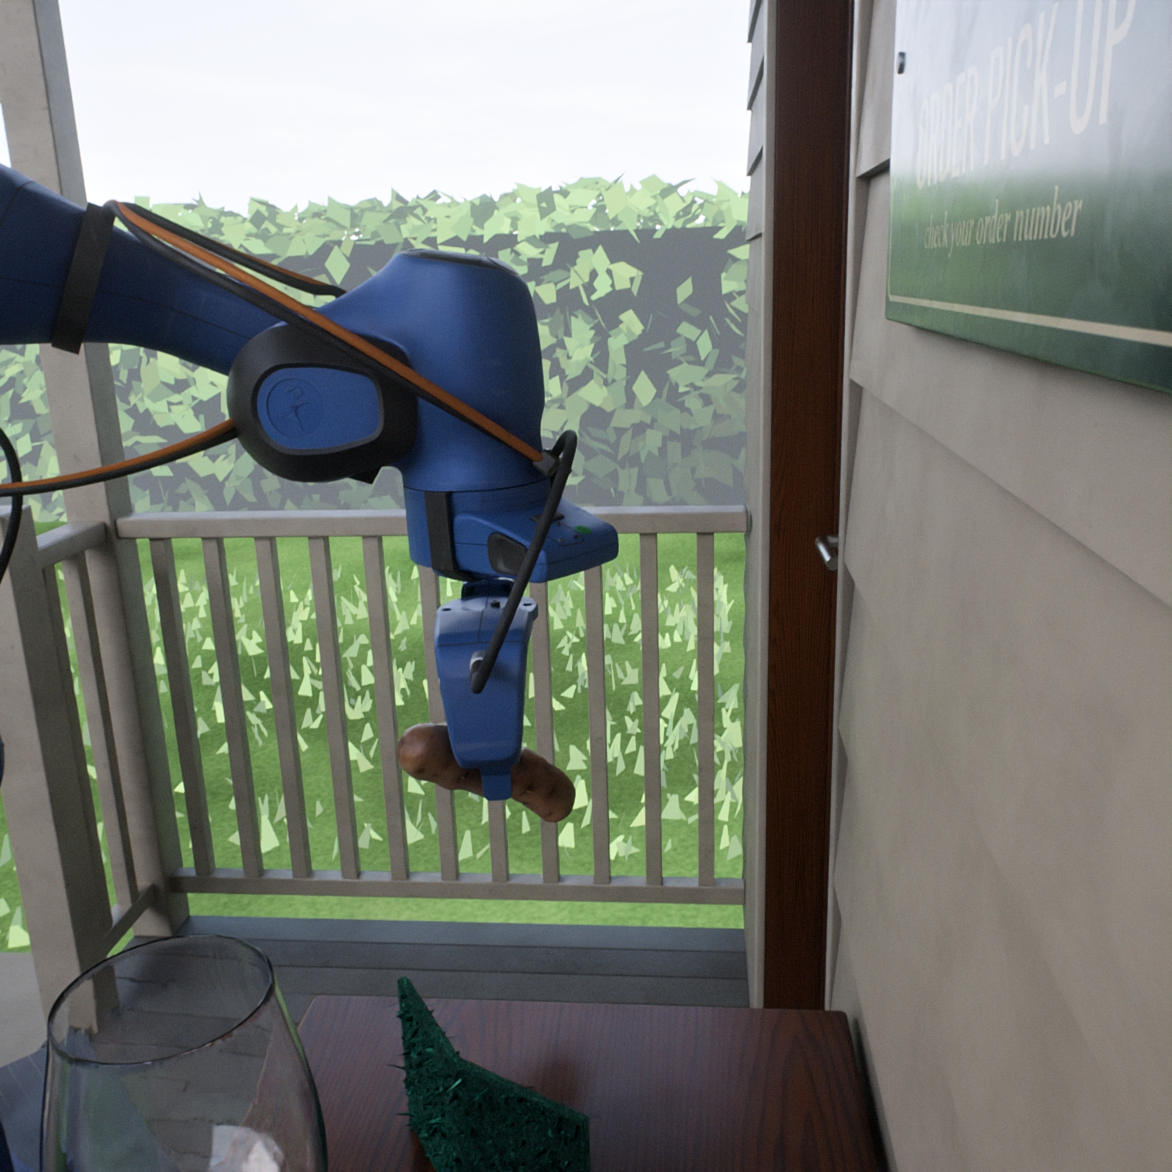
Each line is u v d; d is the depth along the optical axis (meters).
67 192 2.002
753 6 1.803
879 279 0.596
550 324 6.048
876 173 0.629
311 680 3.837
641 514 2.060
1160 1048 0.231
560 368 6.277
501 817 2.272
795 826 1.739
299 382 0.617
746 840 2.224
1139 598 0.256
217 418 6.536
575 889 2.297
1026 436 0.321
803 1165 0.580
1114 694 0.267
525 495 0.650
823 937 1.774
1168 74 0.195
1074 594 0.298
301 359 0.612
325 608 2.183
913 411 0.483
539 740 2.218
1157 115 0.199
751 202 1.980
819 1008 1.823
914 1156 0.499
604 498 6.456
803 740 1.699
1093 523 0.264
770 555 1.631
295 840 2.330
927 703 0.458
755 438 1.832
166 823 2.362
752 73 1.883
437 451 0.638
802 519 1.608
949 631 0.429
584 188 6.058
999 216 0.304
